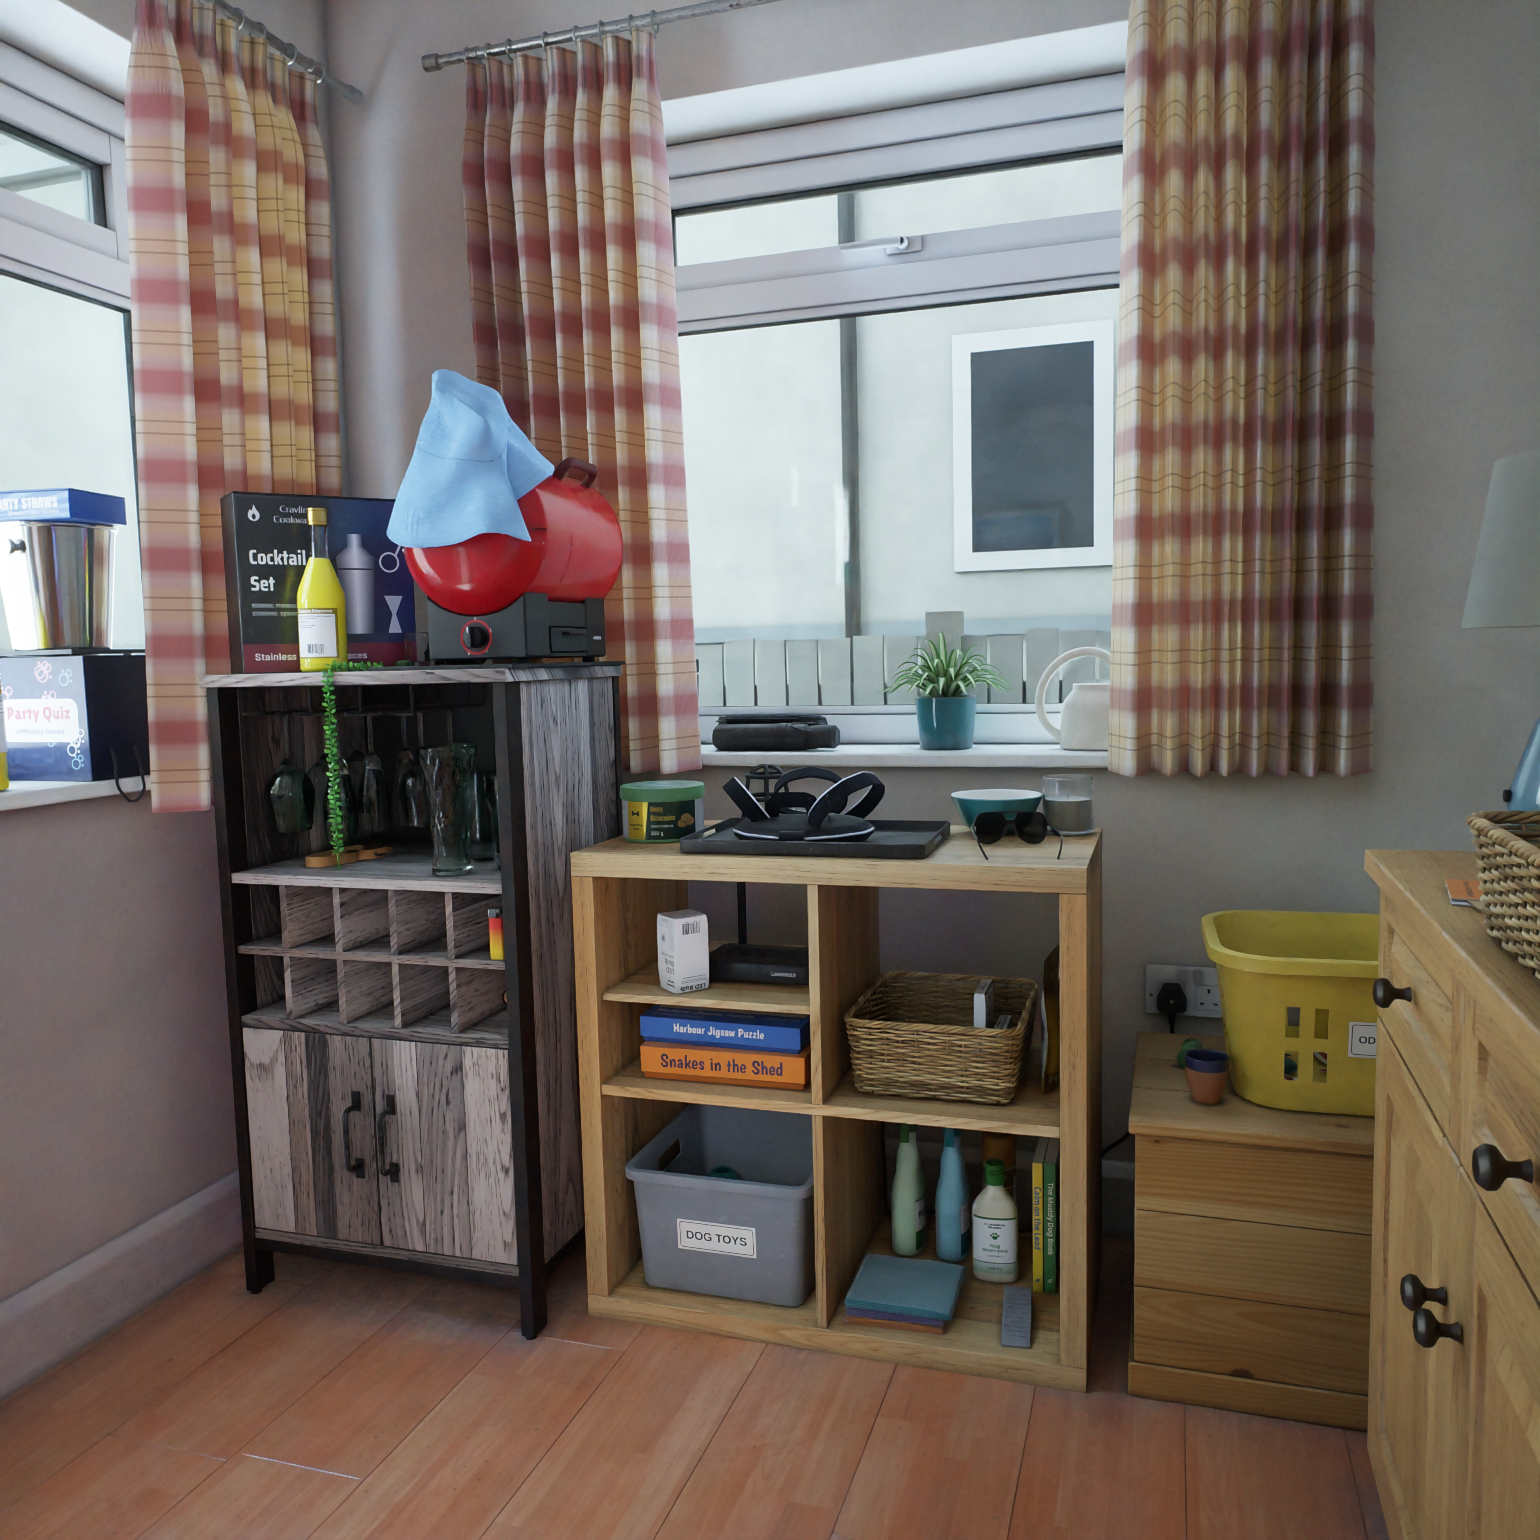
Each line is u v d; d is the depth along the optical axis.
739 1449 1.631
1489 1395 0.928
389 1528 1.498
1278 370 1.931
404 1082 1.931
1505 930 0.934
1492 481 1.269
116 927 1.987
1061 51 2.108
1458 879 1.238
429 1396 1.765
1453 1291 1.038
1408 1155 1.264
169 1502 1.554
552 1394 1.763
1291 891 2.060
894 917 2.276
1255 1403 1.674
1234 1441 1.623
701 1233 1.941
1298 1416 1.658
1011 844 1.880
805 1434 1.659
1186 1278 1.690
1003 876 1.699
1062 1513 1.496
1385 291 1.932
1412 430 1.940
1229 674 1.948
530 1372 1.819
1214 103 1.923
